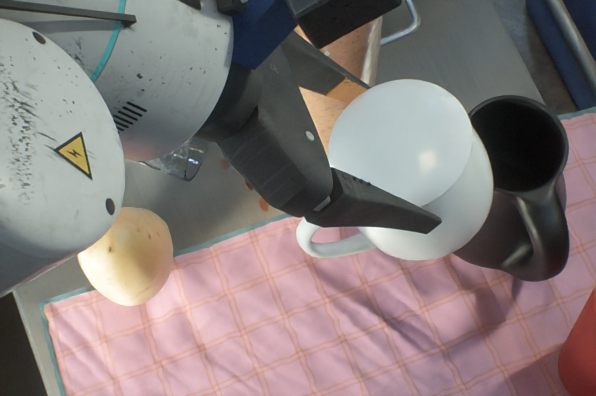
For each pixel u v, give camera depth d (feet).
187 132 2.323
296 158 2.465
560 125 3.324
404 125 2.808
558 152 3.339
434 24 3.865
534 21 5.313
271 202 2.499
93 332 3.548
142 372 3.510
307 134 2.510
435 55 3.830
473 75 3.808
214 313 3.565
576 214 3.655
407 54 3.832
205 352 3.528
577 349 3.281
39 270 1.935
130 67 2.186
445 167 2.768
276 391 3.491
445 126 2.797
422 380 3.500
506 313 3.562
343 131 2.856
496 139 3.634
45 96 1.945
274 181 2.481
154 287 3.402
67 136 1.946
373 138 2.816
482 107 3.345
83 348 3.533
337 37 2.342
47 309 3.570
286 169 2.467
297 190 2.475
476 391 3.483
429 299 3.575
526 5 5.348
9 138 1.863
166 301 3.564
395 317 3.560
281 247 3.628
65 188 1.905
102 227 1.947
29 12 2.041
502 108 3.379
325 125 3.353
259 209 3.669
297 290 3.586
